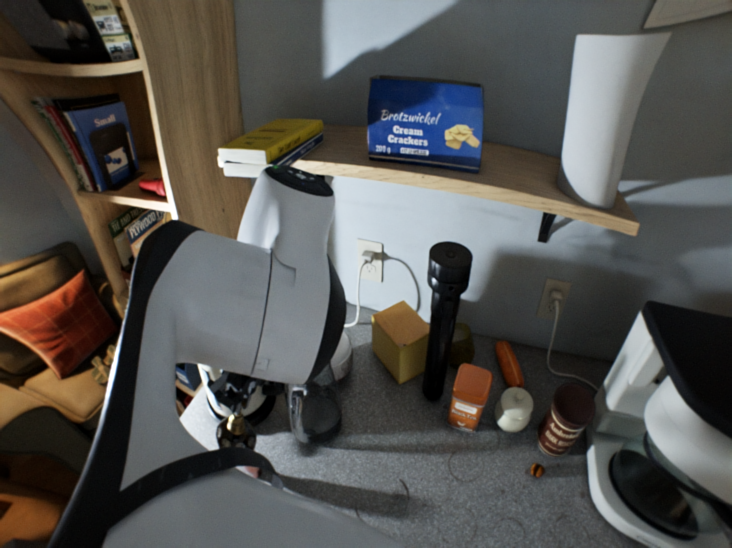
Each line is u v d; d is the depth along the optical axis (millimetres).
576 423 564
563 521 525
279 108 810
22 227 1408
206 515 90
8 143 1340
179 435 118
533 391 781
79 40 622
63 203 1522
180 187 696
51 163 1356
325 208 300
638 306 717
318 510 108
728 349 419
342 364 777
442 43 612
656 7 448
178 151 665
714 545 476
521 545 503
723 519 410
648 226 619
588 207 460
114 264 1058
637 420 565
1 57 669
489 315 904
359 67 696
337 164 575
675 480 436
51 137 793
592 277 738
